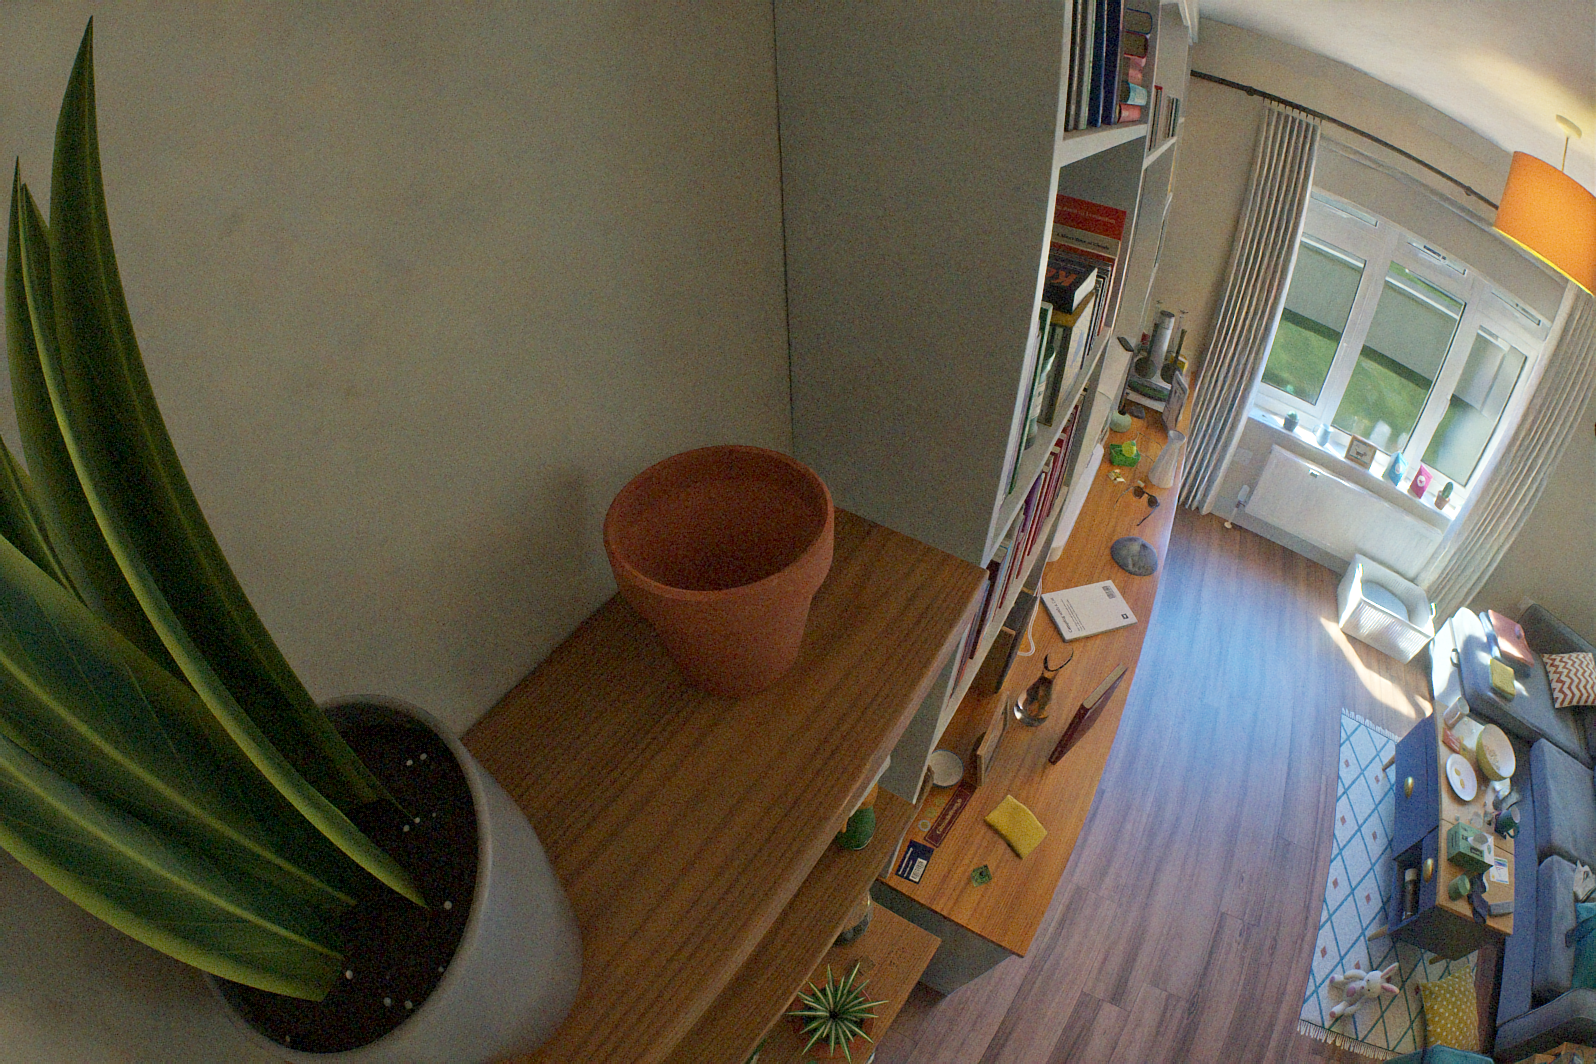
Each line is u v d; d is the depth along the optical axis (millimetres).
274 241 165
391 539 267
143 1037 104
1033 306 356
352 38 146
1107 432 2177
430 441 267
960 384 424
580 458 358
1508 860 931
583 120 256
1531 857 985
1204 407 2588
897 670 375
